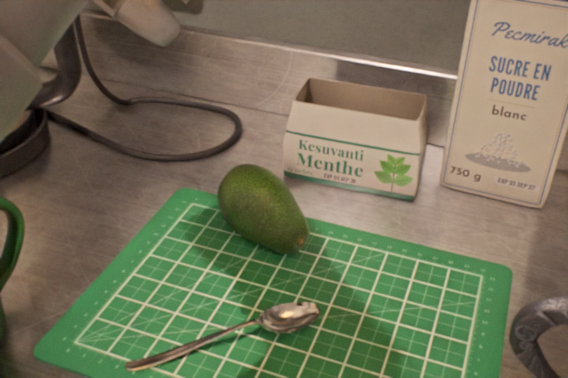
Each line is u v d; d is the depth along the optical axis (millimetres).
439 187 648
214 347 468
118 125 731
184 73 778
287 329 480
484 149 612
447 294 519
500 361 465
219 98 779
